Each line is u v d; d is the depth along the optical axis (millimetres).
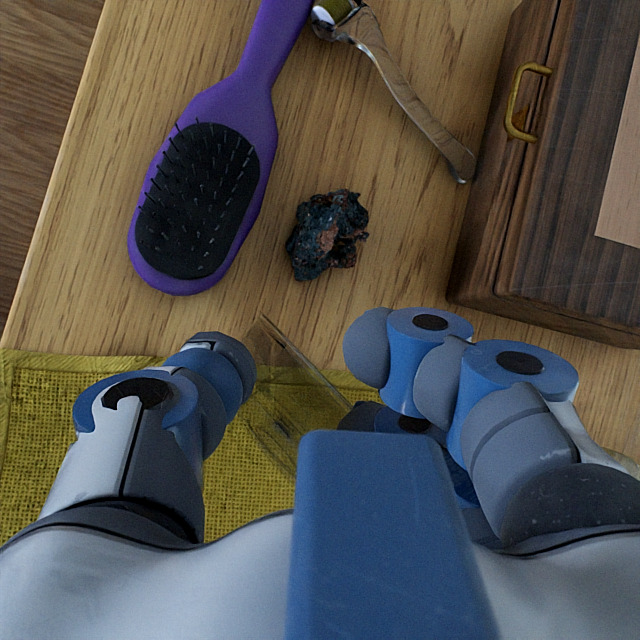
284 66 312
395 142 322
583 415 341
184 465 97
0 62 1142
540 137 252
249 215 295
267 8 293
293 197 313
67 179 294
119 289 298
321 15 296
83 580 57
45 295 292
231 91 290
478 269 286
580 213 251
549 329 337
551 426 84
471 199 321
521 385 96
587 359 341
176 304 302
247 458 307
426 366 114
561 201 250
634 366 346
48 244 292
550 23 272
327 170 316
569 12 255
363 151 319
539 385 97
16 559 59
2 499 287
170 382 117
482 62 331
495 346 112
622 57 255
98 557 60
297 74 313
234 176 287
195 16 304
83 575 57
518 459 82
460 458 109
